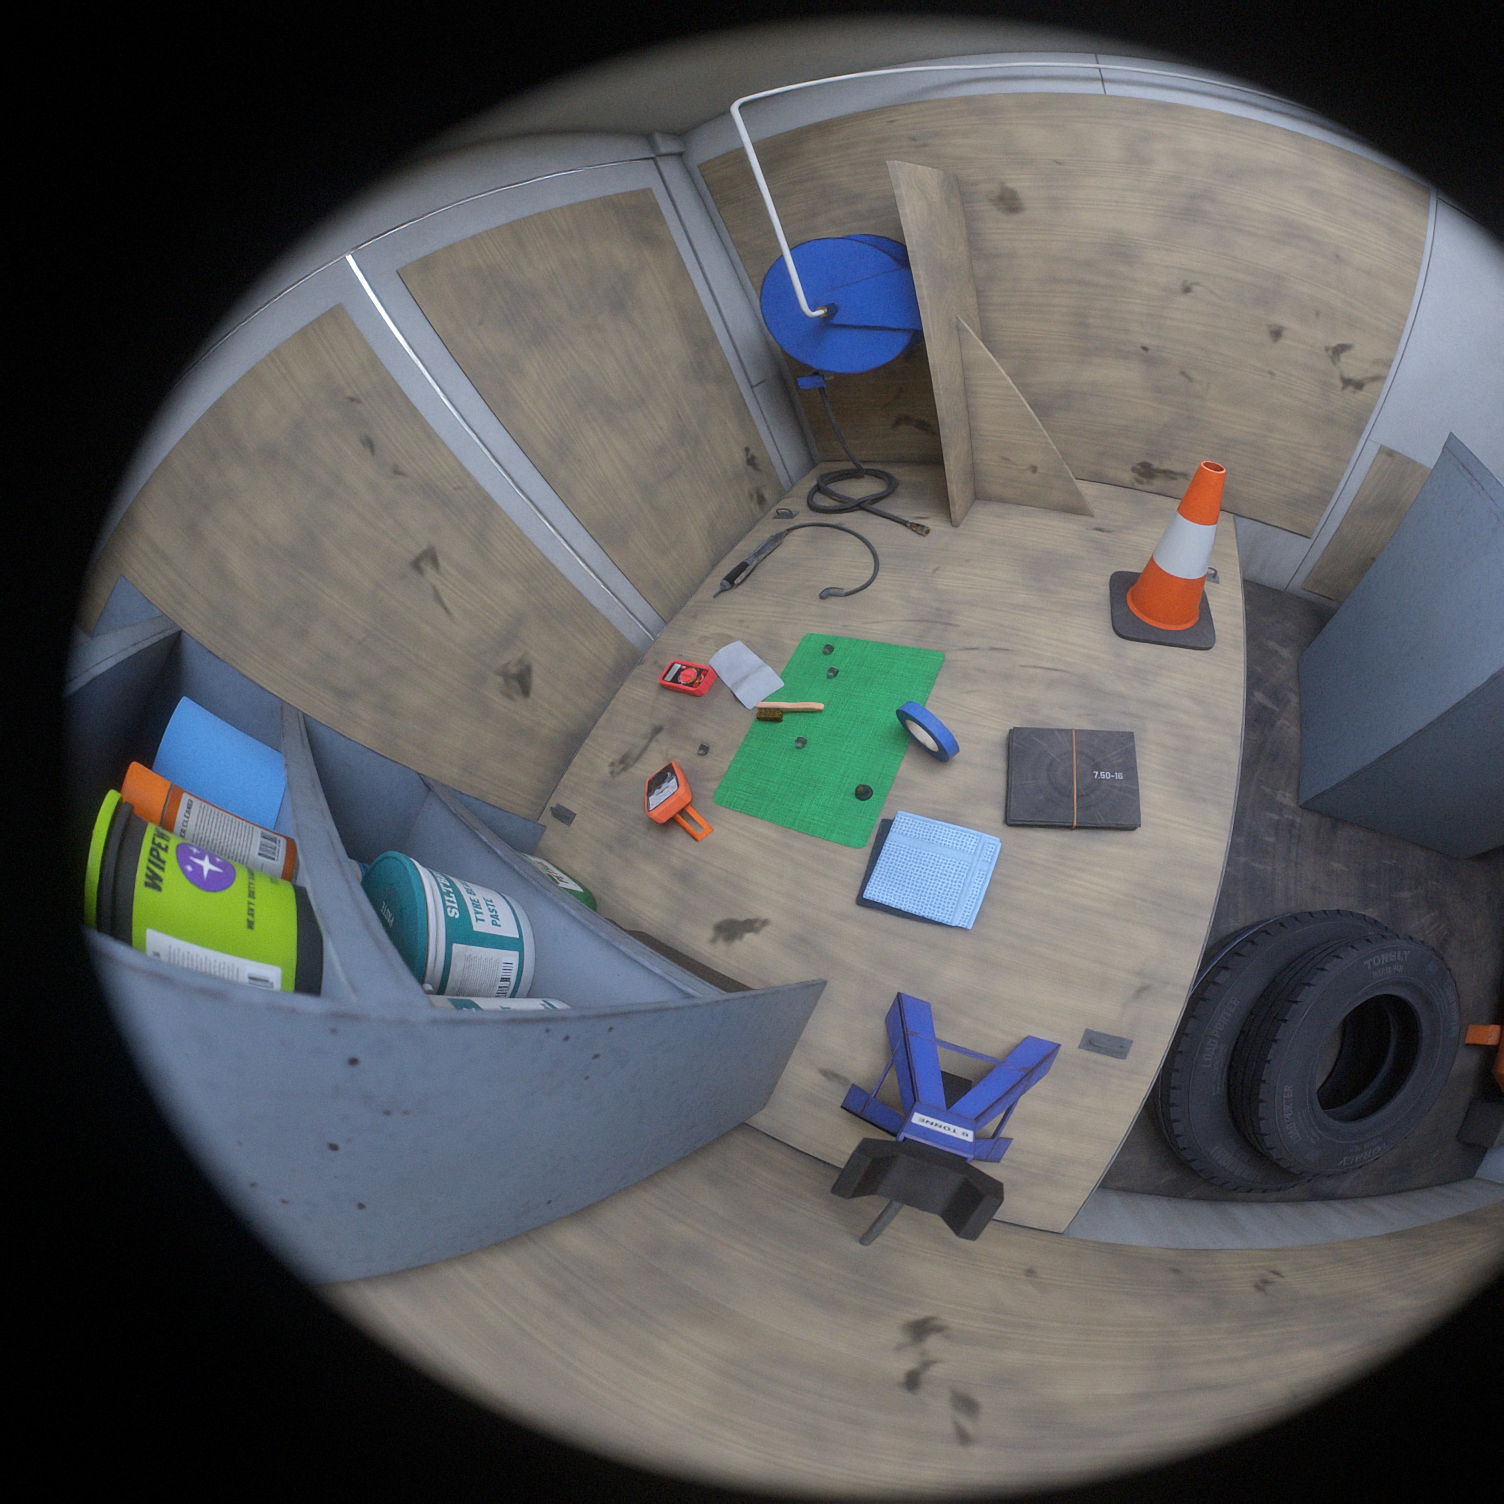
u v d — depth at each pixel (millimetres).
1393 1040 458
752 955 738
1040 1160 511
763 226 569
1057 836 749
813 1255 310
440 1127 119
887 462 1370
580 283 454
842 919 745
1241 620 877
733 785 892
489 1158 145
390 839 564
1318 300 353
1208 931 629
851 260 542
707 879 814
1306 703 988
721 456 1103
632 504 931
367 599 467
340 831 462
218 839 114
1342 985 474
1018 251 561
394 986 130
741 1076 488
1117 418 944
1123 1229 449
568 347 551
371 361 229
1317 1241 273
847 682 957
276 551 264
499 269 289
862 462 1396
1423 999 413
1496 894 629
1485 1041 415
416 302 212
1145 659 871
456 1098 135
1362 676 730
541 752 951
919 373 1013
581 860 876
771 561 1198
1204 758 760
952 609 1005
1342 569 995
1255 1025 552
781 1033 576
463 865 545
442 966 320
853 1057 637
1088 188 333
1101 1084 555
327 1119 57
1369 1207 324
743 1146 526
